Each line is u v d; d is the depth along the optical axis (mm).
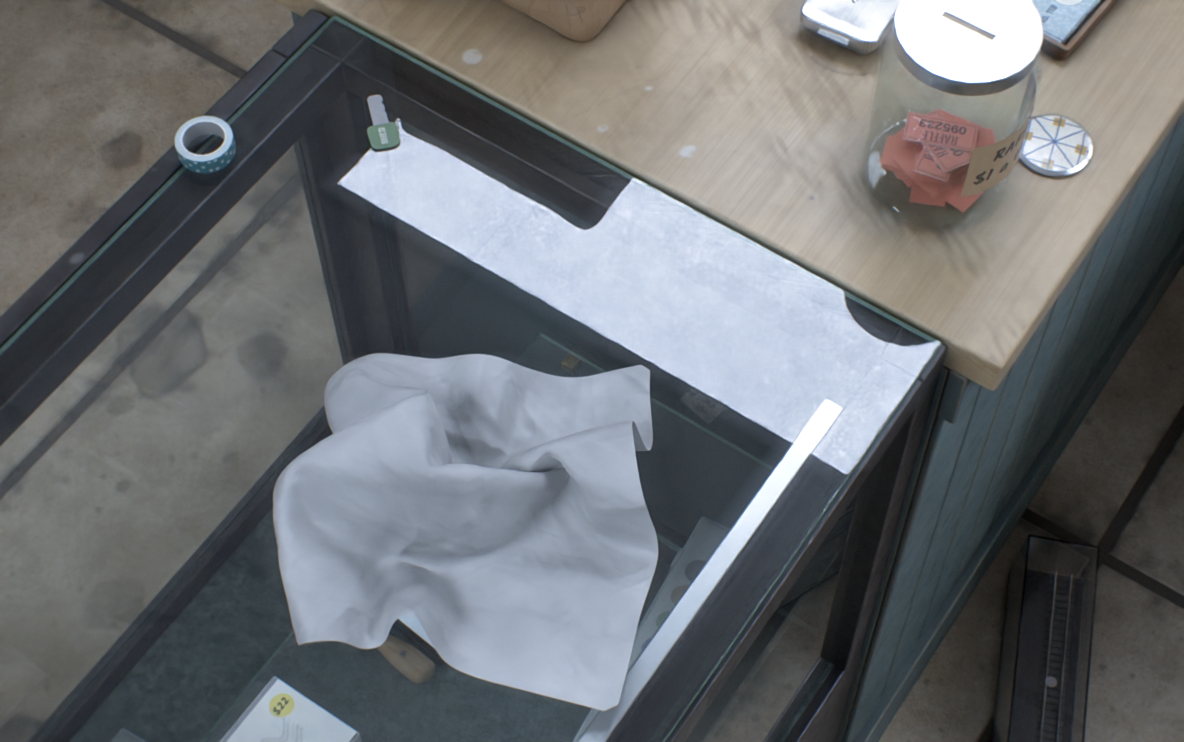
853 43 1453
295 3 1521
